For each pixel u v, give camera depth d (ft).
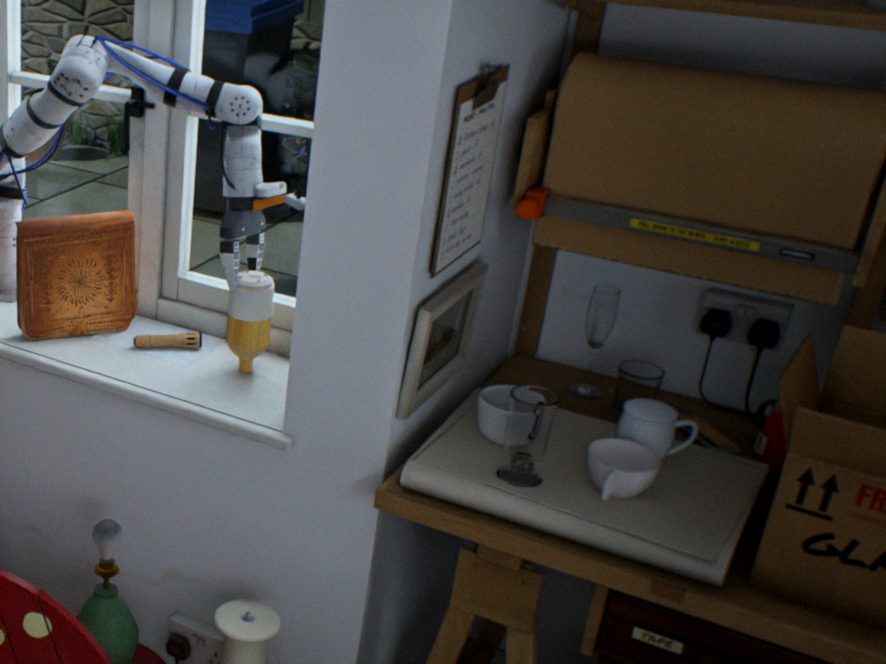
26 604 7.202
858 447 5.619
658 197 7.084
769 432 7.085
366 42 6.434
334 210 6.879
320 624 7.974
